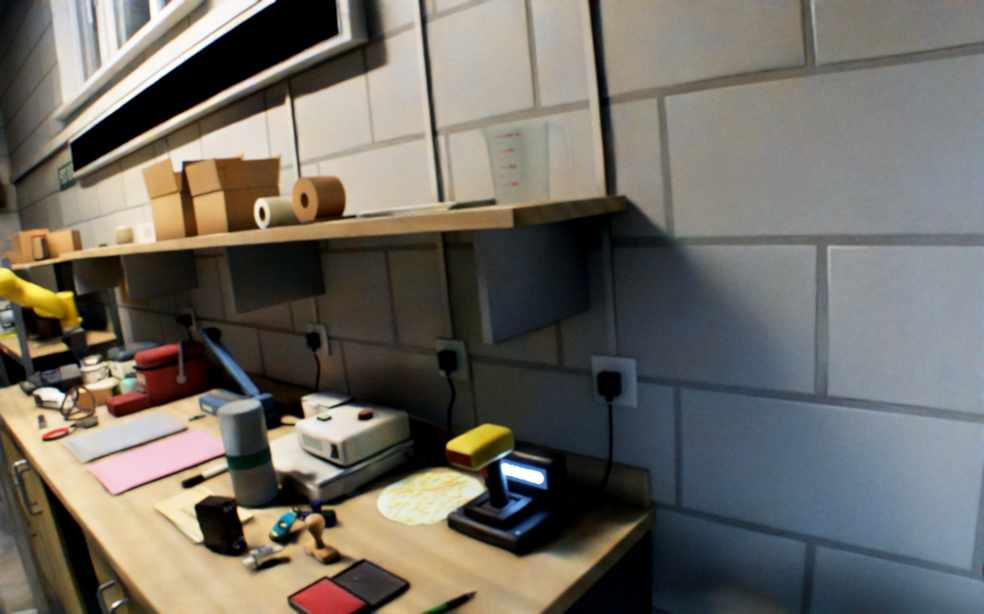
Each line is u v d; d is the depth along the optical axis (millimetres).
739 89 802
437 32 1134
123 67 2245
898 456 753
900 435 747
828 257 772
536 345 1132
